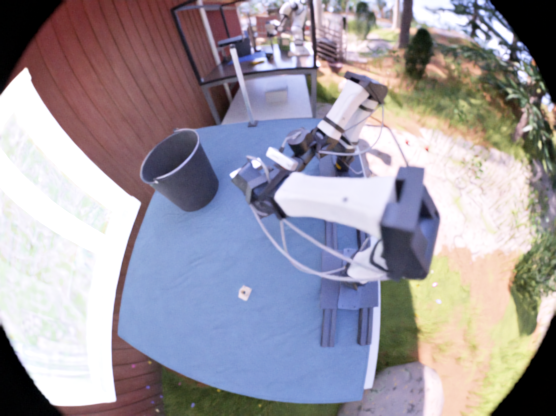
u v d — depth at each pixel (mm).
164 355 467
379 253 238
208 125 2156
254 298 569
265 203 324
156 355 465
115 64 626
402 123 2102
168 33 987
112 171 860
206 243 695
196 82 1701
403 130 2021
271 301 558
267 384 406
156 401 711
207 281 616
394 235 144
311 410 753
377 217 165
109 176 830
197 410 769
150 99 1085
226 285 602
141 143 1103
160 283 627
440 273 1106
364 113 479
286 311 535
